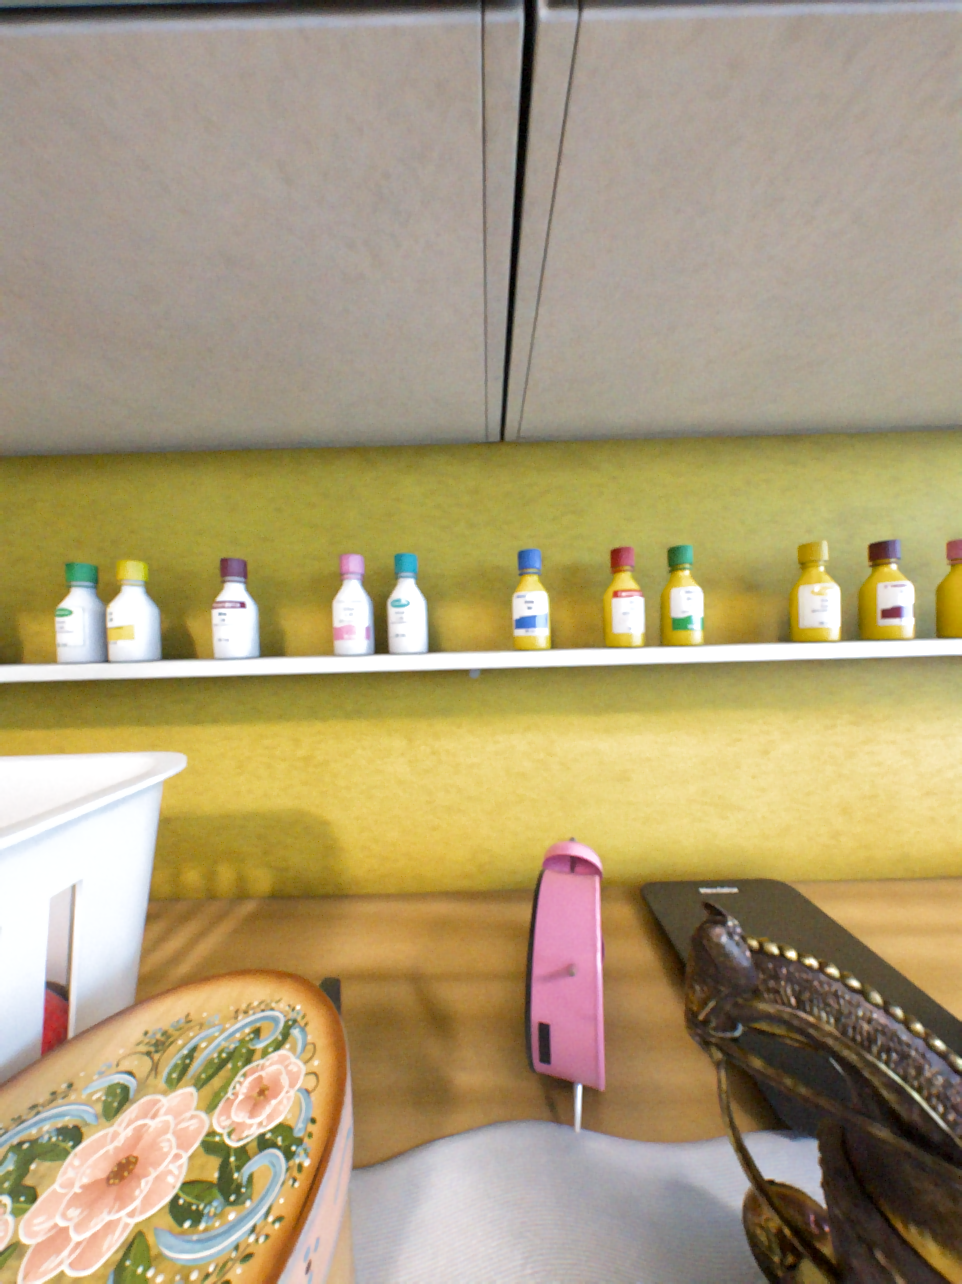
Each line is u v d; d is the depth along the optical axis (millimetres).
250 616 388
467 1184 203
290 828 446
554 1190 200
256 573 443
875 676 445
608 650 349
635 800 446
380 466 442
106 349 290
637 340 296
